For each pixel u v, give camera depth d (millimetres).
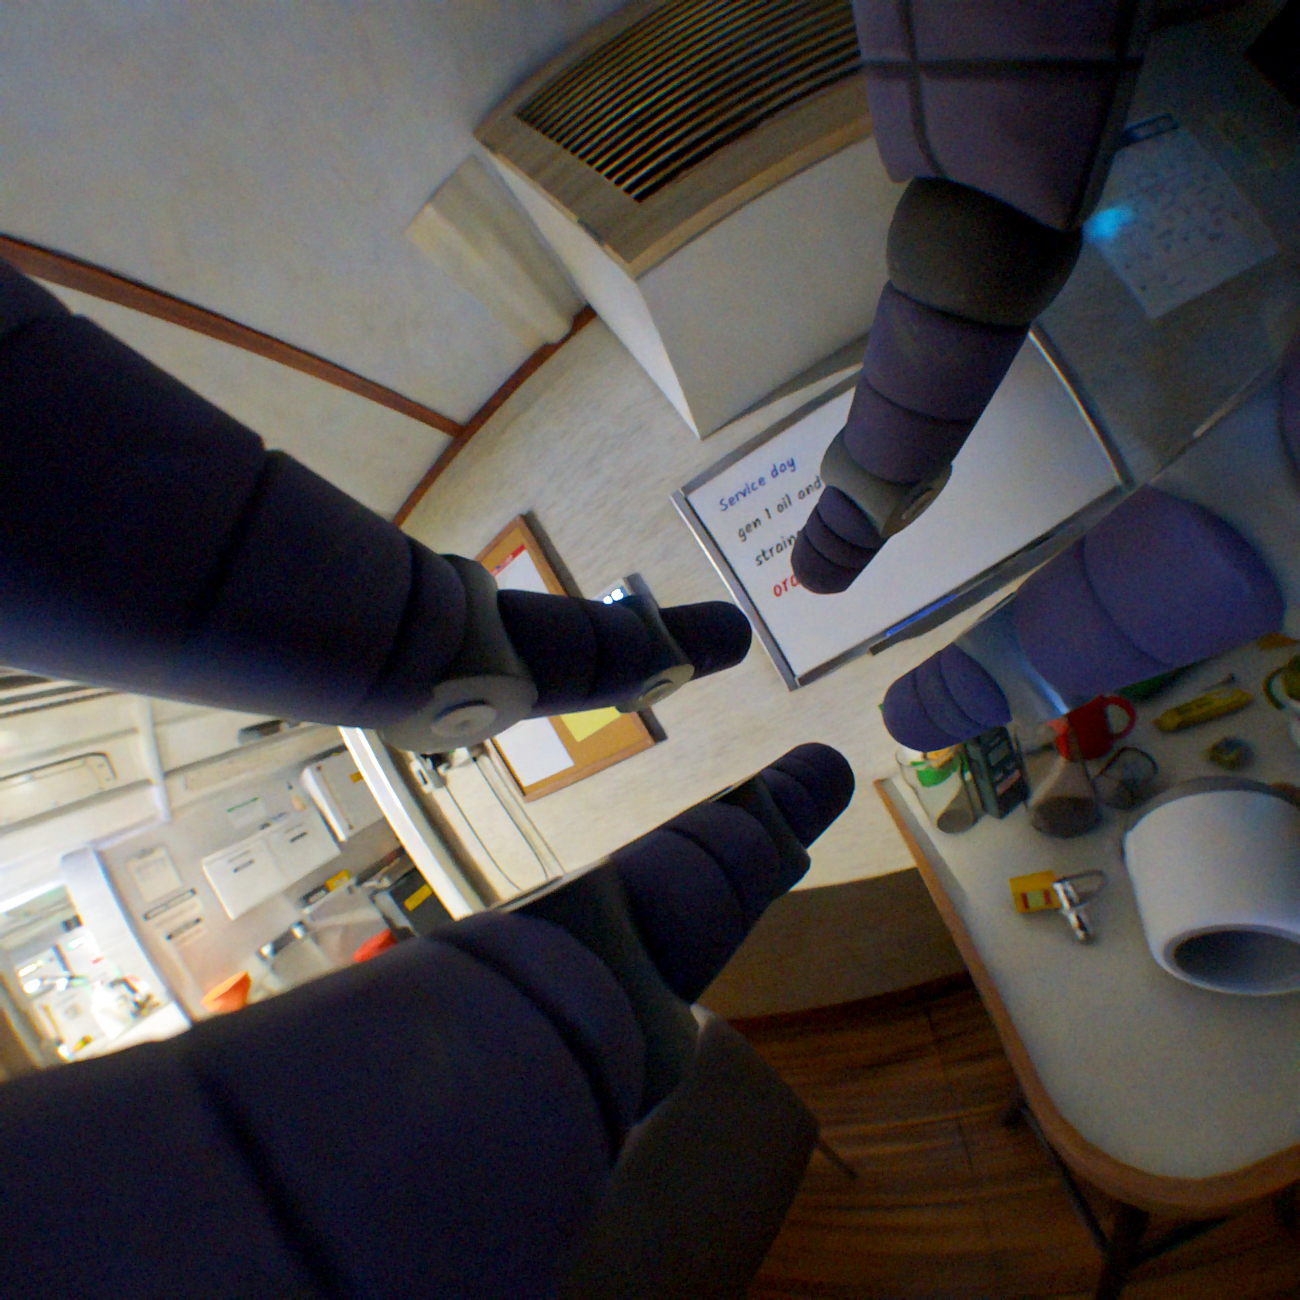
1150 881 132
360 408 534
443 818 1048
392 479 751
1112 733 298
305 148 158
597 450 662
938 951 614
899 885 624
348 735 1030
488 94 194
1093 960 162
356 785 2304
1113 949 156
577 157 208
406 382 548
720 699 681
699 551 640
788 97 140
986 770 354
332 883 1889
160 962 934
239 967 1250
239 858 1459
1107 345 308
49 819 540
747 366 439
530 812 903
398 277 366
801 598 587
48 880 730
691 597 662
